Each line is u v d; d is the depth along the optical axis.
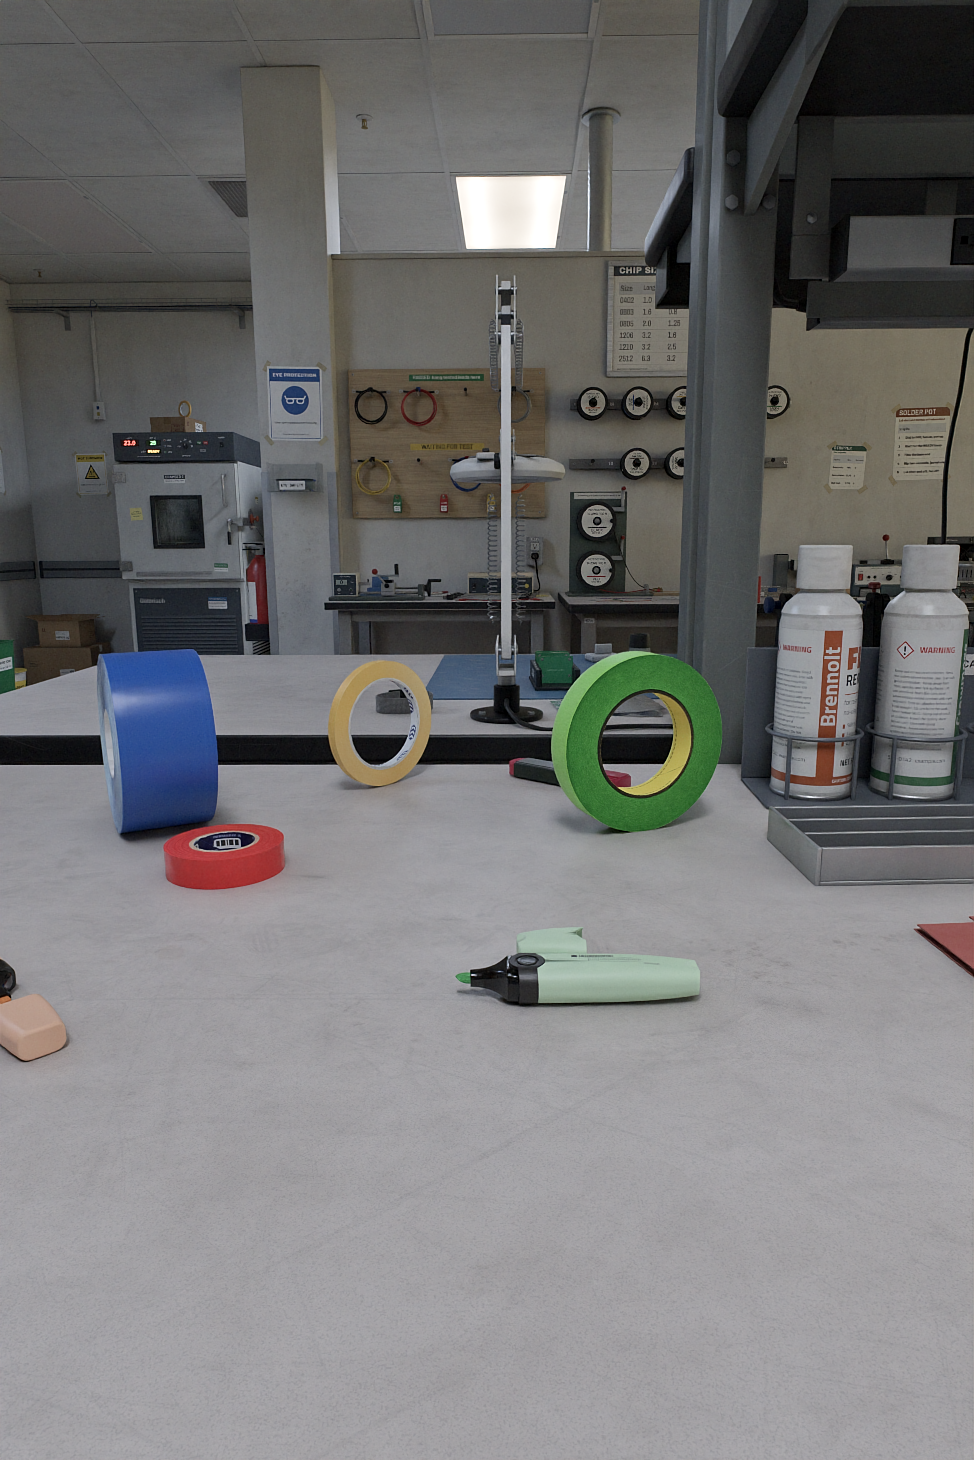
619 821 0.688
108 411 6.513
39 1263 0.282
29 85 3.609
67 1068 0.386
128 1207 0.305
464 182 4.599
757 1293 0.269
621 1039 0.407
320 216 3.565
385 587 3.408
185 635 6.053
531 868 0.619
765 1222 0.297
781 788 0.780
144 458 5.788
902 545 3.864
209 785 0.671
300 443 3.733
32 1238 0.292
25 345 6.434
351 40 3.290
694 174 0.923
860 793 0.787
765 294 0.823
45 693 1.350
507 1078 0.378
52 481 6.614
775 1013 0.428
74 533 6.684
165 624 6.040
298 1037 0.410
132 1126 0.348
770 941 0.505
